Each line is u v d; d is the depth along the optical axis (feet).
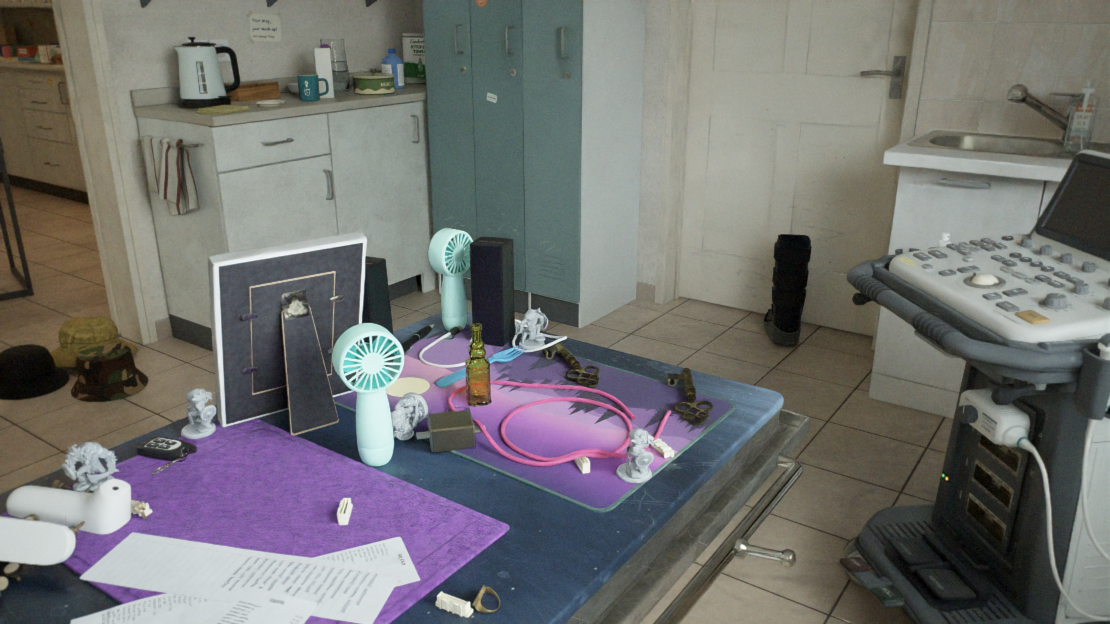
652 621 5.963
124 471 3.059
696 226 12.052
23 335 11.102
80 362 9.260
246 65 11.227
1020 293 4.752
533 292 11.569
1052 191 7.755
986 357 4.290
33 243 15.385
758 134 11.195
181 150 9.616
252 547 2.632
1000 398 4.304
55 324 11.486
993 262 5.272
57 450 8.238
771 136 11.101
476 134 11.370
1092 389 4.172
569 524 2.772
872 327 10.989
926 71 9.434
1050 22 8.641
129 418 8.879
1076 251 5.162
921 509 6.344
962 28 9.112
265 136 9.865
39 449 8.256
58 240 15.582
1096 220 5.087
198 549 2.616
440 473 3.072
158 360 10.328
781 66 10.771
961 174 8.172
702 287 12.273
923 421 8.830
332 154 10.719
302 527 2.733
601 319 11.687
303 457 3.156
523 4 10.369
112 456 2.945
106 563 2.551
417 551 2.614
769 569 6.513
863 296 5.746
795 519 7.146
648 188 11.923
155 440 3.192
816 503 7.376
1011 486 5.351
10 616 2.349
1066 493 4.909
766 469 3.384
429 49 11.429
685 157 11.818
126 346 9.628
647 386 3.756
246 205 9.829
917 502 7.391
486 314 4.152
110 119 9.889
